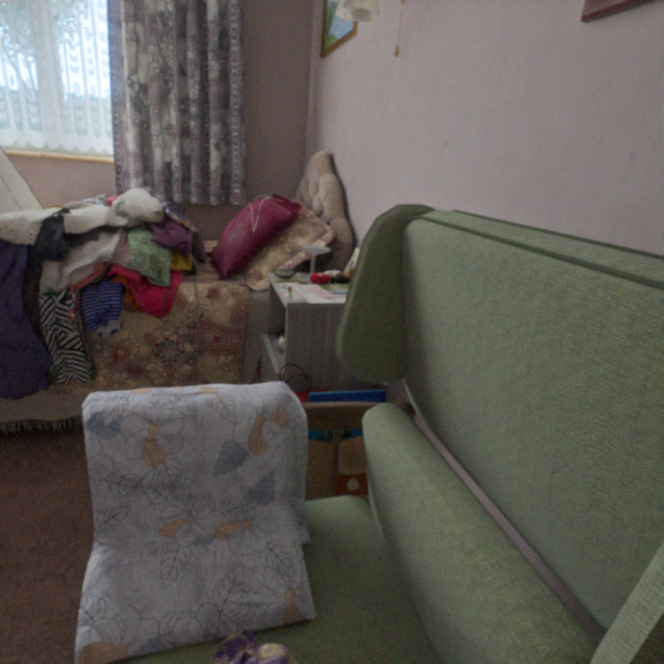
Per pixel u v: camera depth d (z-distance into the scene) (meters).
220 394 0.826
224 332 1.803
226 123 2.471
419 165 1.336
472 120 1.078
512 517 0.627
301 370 1.537
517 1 0.920
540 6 0.860
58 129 2.352
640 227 0.679
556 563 0.547
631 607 0.302
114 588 0.656
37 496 1.452
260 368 1.907
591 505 0.458
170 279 1.757
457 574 0.563
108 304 1.602
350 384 1.615
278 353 1.673
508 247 0.534
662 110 0.643
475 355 0.611
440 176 1.224
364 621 0.696
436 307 0.699
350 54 1.885
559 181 0.827
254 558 0.723
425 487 0.668
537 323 0.485
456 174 1.150
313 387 1.576
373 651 0.653
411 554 0.673
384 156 1.578
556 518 0.516
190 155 2.469
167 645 0.625
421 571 0.643
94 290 1.601
